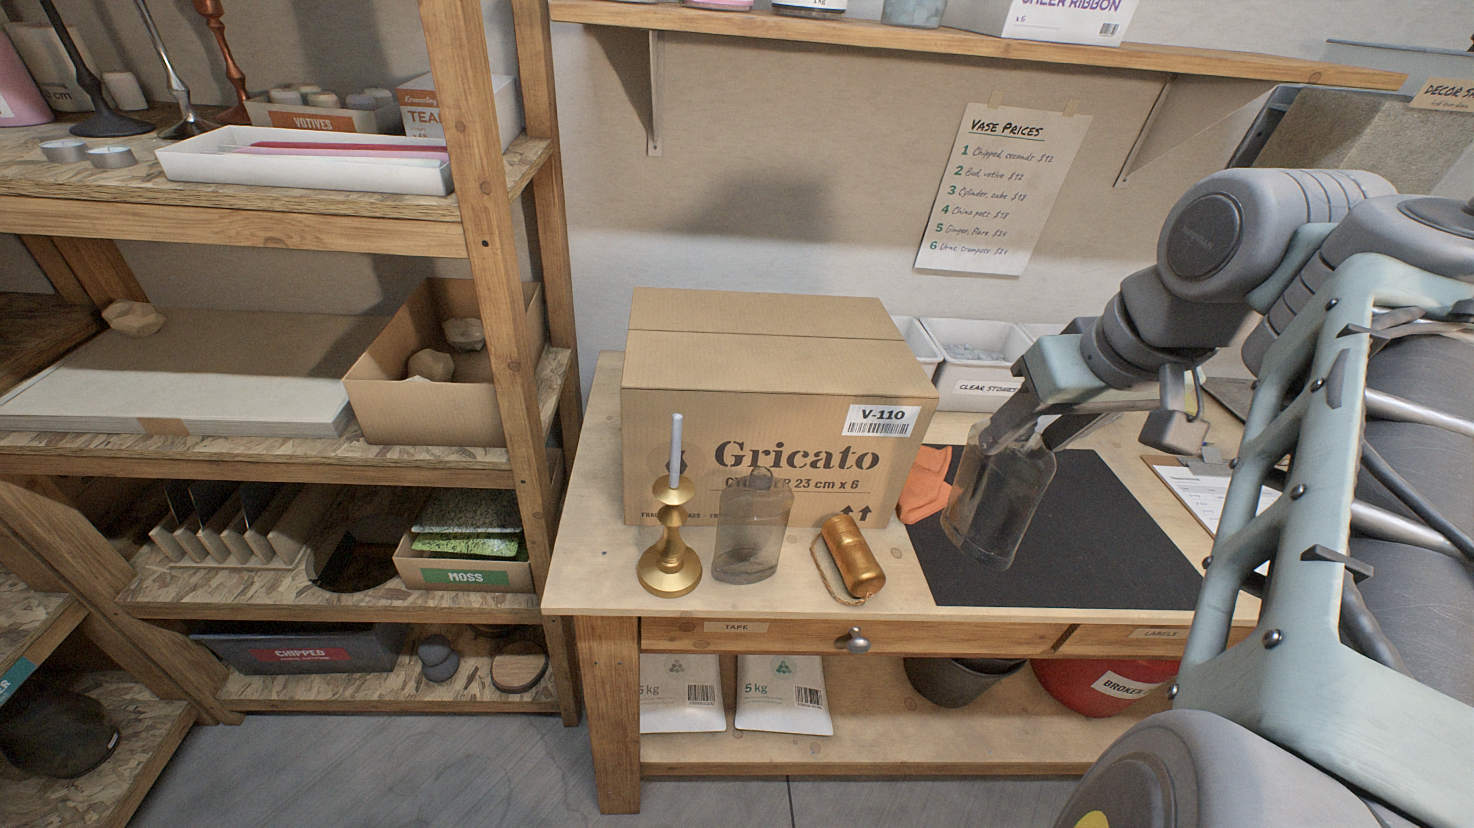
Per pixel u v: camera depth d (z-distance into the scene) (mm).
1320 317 228
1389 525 158
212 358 938
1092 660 1228
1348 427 174
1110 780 143
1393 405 185
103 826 1091
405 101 722
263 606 1061
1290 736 124
